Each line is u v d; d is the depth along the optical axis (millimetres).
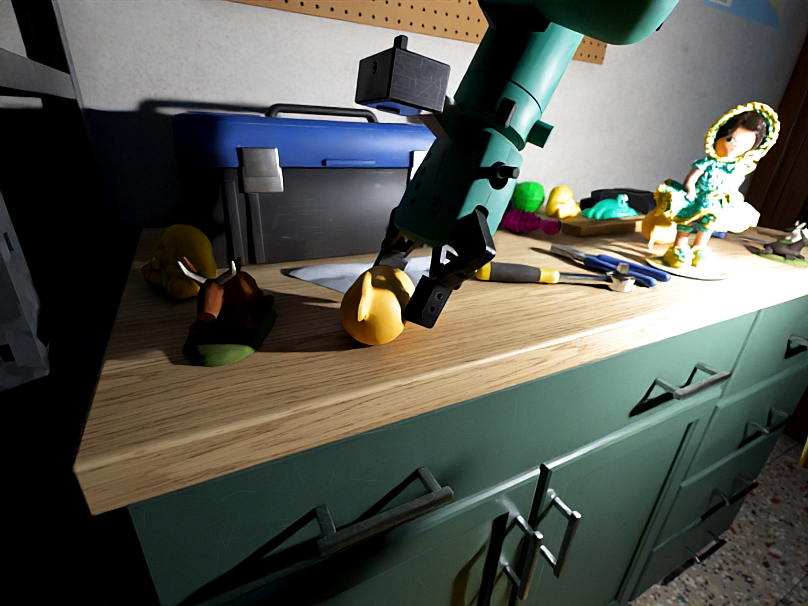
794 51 1369
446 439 373
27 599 388
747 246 758
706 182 549
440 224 321
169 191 687
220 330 348
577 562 683
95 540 375
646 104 1138
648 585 926
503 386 363
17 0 527
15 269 282
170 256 411
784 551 1143
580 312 436
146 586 283
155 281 429
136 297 418
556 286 508
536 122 332
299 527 328
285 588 352
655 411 568
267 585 348
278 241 526
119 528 263
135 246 695
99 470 222
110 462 223
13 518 464
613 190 1092
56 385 318
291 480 305
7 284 274
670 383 519
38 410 312
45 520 464
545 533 554
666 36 1075
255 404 269
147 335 347
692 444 694
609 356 453
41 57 546
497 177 317
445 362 329
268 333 360
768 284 557
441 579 489
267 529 312
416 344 355
